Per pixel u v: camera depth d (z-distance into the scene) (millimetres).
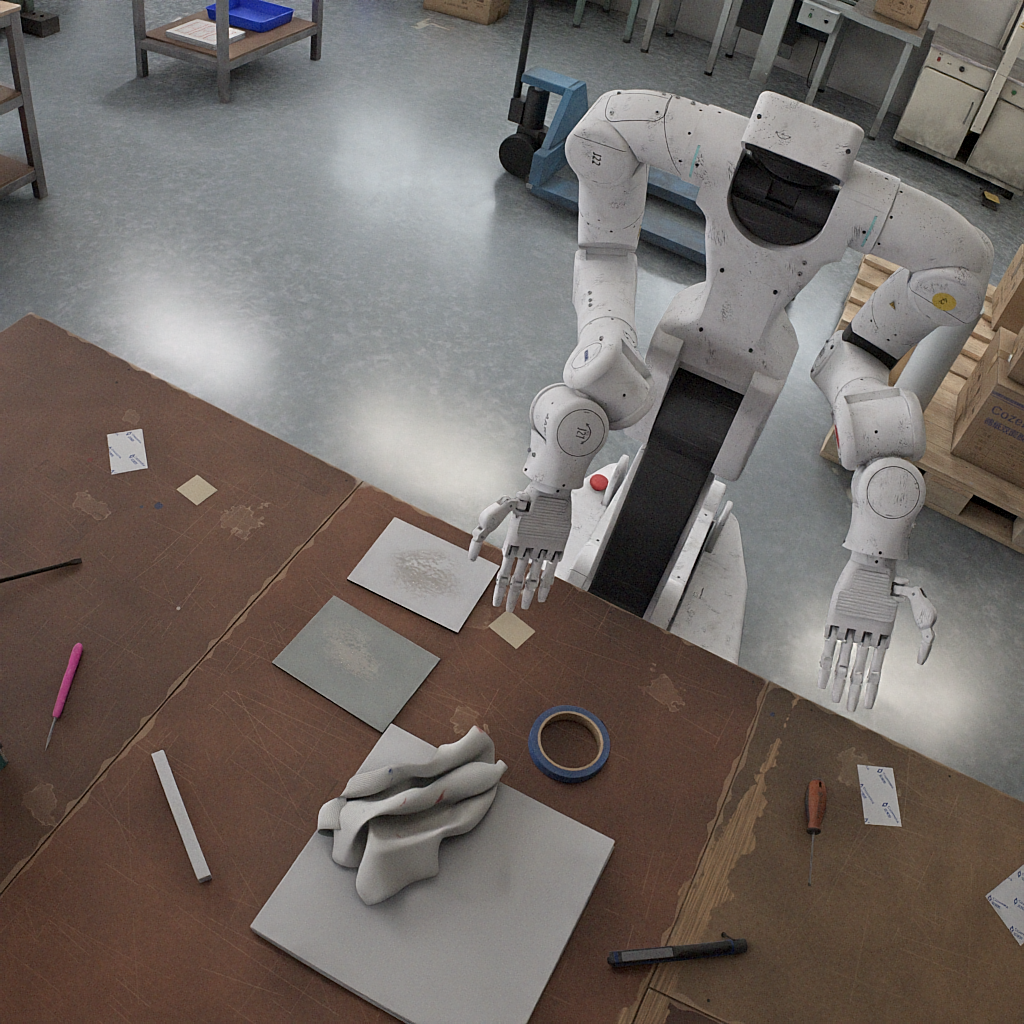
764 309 1145
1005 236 4134
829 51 4405
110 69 3768
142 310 2641
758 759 1129
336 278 2898
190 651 1094
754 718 1170
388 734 1048
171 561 1178
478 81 4181
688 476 1400
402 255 3046
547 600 1244
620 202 1175
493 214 3328
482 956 892
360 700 1089
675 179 3610
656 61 4806
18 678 1021
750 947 959
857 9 4244
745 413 1269
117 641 1083
